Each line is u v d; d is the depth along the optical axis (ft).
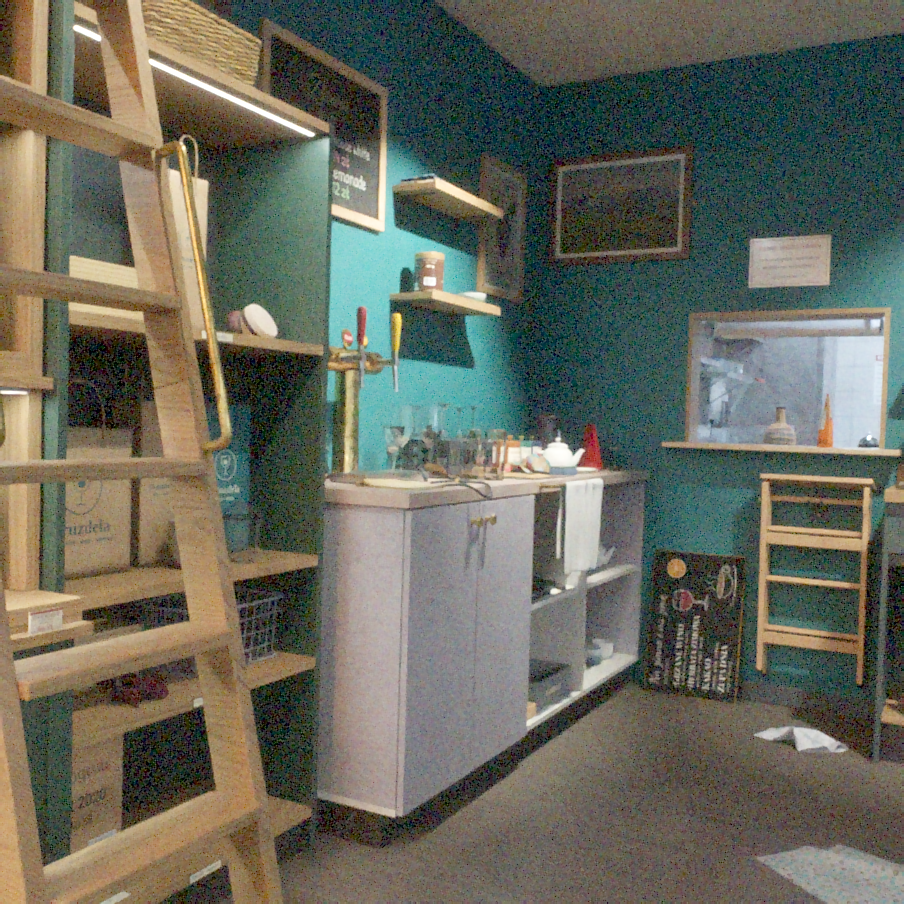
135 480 6.867
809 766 10.273
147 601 7.396
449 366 11.955
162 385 4.730
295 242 7.806
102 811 6.522
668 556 13.181
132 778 7.636
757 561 12.651
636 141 13.336
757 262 12.583
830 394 24.759
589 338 13.706
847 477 12.113
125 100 4.817
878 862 7.994
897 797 9.468
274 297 7.917
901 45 11.745
